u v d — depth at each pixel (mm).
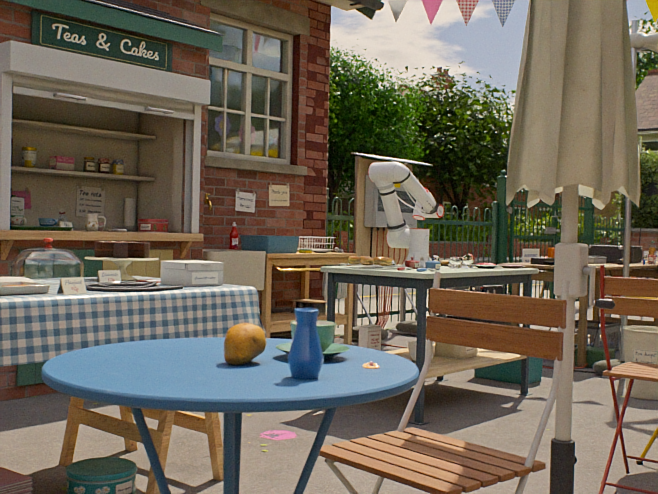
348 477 3203
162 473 1472
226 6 6314
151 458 1467
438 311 2119
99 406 4346
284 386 1257
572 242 2465
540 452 3646
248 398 1162
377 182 4758
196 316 2884
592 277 2430
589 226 11259
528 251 9897
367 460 1796
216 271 3112
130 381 1267
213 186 6286
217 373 1355
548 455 3599
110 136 5475
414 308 7701
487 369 5442
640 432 4072
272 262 6015
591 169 2324
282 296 6890
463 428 4056
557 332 1847
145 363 1436
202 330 2902
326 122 7233
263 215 6691
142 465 3296
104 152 5517
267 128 6836
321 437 1485
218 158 6251
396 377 1359
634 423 4266
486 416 4336
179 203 5307
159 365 1419
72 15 4553
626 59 2443
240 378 1315
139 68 4798
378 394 1259
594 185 2327
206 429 3113
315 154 7138
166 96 4950
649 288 2911
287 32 6913
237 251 5680
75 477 2830
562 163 2340
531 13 2497
